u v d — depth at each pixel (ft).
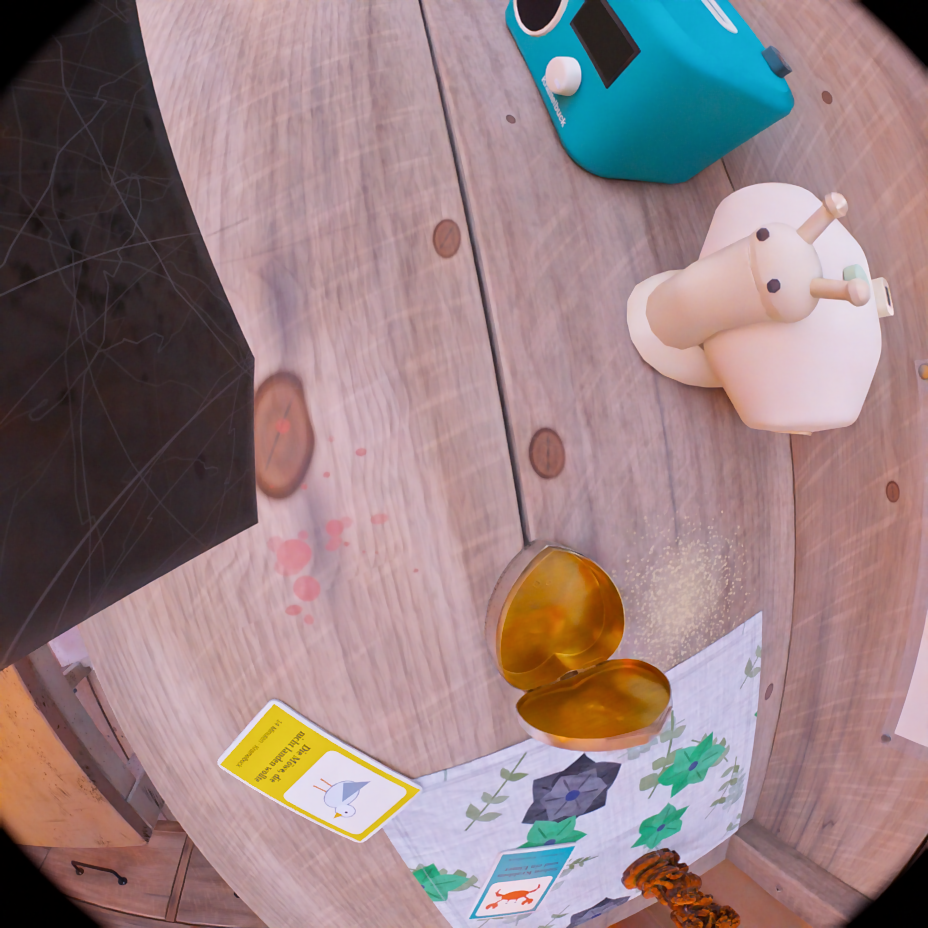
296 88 0.496
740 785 0.790
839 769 0.587
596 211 0.633
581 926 0.691
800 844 0.631
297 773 0.510
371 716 0.552
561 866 0.638
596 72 0.449
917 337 0.437
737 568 0.728
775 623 0.775
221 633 0.497
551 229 0.611
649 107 0.430
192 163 0.462
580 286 0.624
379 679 0.555
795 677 0.768
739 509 0.723
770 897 0.834
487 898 0.596
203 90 0.451
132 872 1.563
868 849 0.411
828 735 0.644
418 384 0.563
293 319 0.518
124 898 1.252
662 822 0.717
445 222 0.568
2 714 0.393
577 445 0.625
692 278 0.468
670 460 0.673
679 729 0.703
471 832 0.591
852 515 0.627
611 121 0.488
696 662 0.703
